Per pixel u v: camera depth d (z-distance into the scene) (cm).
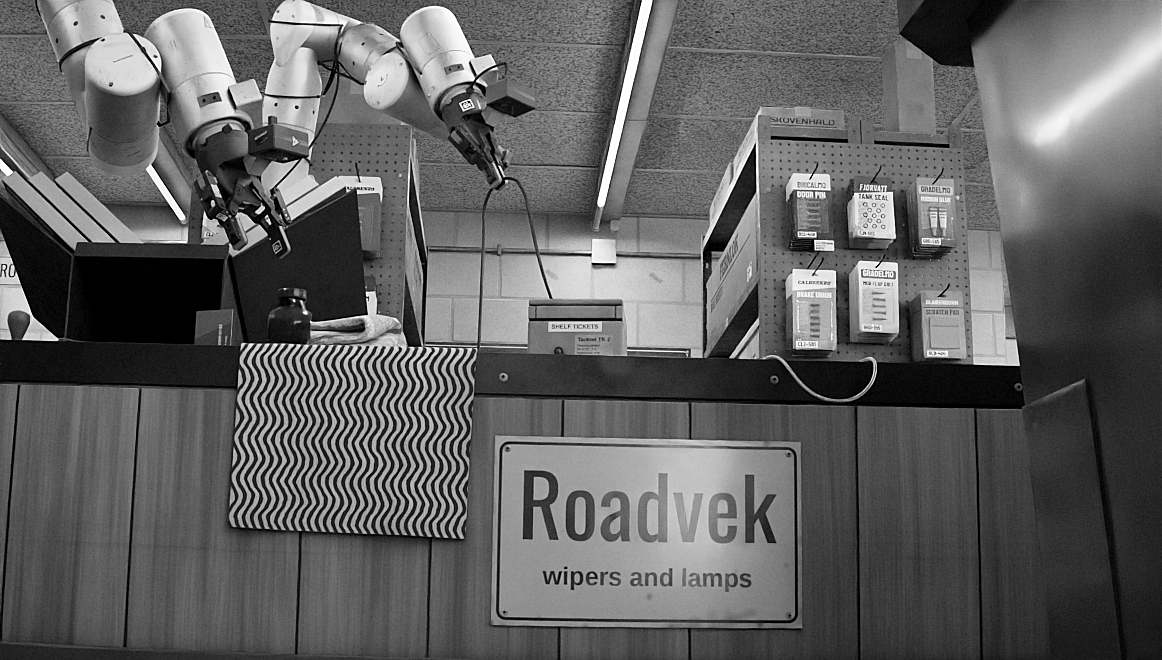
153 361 173.0
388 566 169.5
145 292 204.8
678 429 175.0
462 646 168.1
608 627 169.5
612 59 496.0
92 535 168.1
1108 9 100.9
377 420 172.3
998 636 171.9
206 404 172.2
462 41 239.3
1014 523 175.0
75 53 198.3
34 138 570.5
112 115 189.5
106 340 213.7
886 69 443.3
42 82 514.1
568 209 658.0
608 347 194.8
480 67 234.3
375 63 245.2
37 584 166.4
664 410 175.4
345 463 171.1
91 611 166.2
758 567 171.9
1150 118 95.7
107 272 201.1
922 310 402.7
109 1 204.7
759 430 175.5
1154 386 96.3
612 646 169.1
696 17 461.5
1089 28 104.0
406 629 168.1
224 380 173.0
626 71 490.9
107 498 169.1
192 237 406.3
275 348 173.9
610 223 665.0
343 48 267.5
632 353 652.2
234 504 168.7
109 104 187.5
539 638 168.8
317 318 223.5
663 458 174.0
